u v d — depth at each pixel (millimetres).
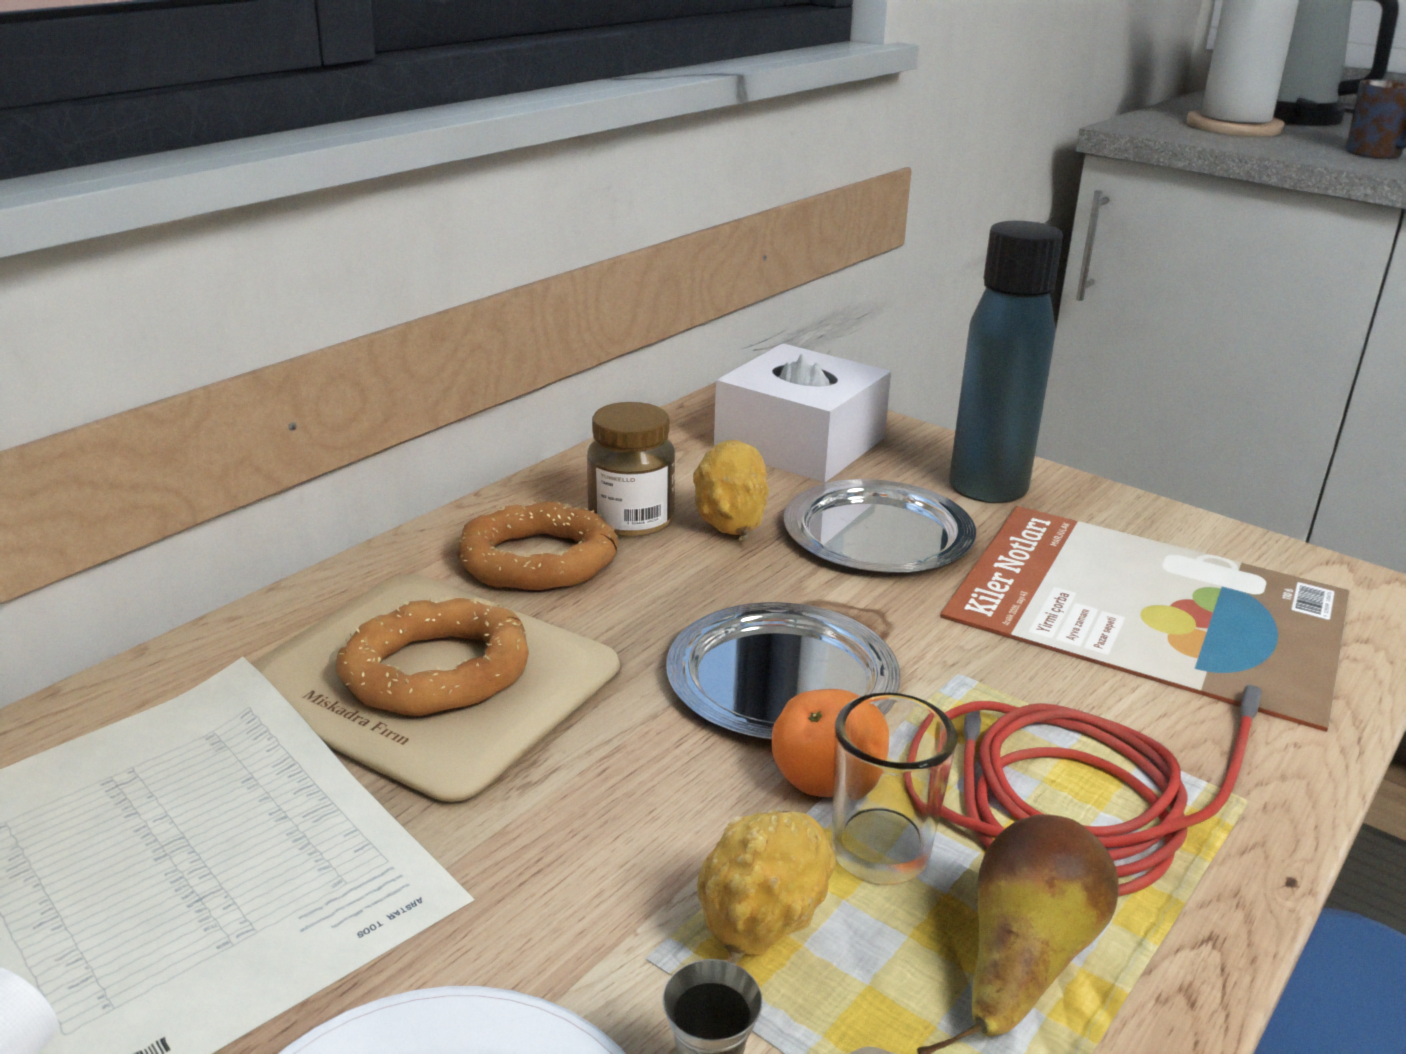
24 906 631
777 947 622
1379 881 1670
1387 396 1659
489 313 1031
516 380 1083
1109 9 1848
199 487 864
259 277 859
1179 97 2058
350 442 959
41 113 750
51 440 769
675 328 1240
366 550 968
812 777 702
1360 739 783
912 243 1594
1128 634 879
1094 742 773
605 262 1128
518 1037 552
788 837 593
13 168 747
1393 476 1692
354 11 903
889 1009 589
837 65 1279
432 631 824
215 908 635
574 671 811
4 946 608
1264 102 1760
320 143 849
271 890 647
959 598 917
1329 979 958
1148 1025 584
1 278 721
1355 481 1728
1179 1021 586
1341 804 727
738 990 537
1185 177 1726
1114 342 1885
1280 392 1751
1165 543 999
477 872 664
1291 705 807
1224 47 1751
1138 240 1803
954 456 1074
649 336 1211
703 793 725
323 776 728
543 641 841
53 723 767
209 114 837
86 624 839
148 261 790
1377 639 887
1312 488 1771
